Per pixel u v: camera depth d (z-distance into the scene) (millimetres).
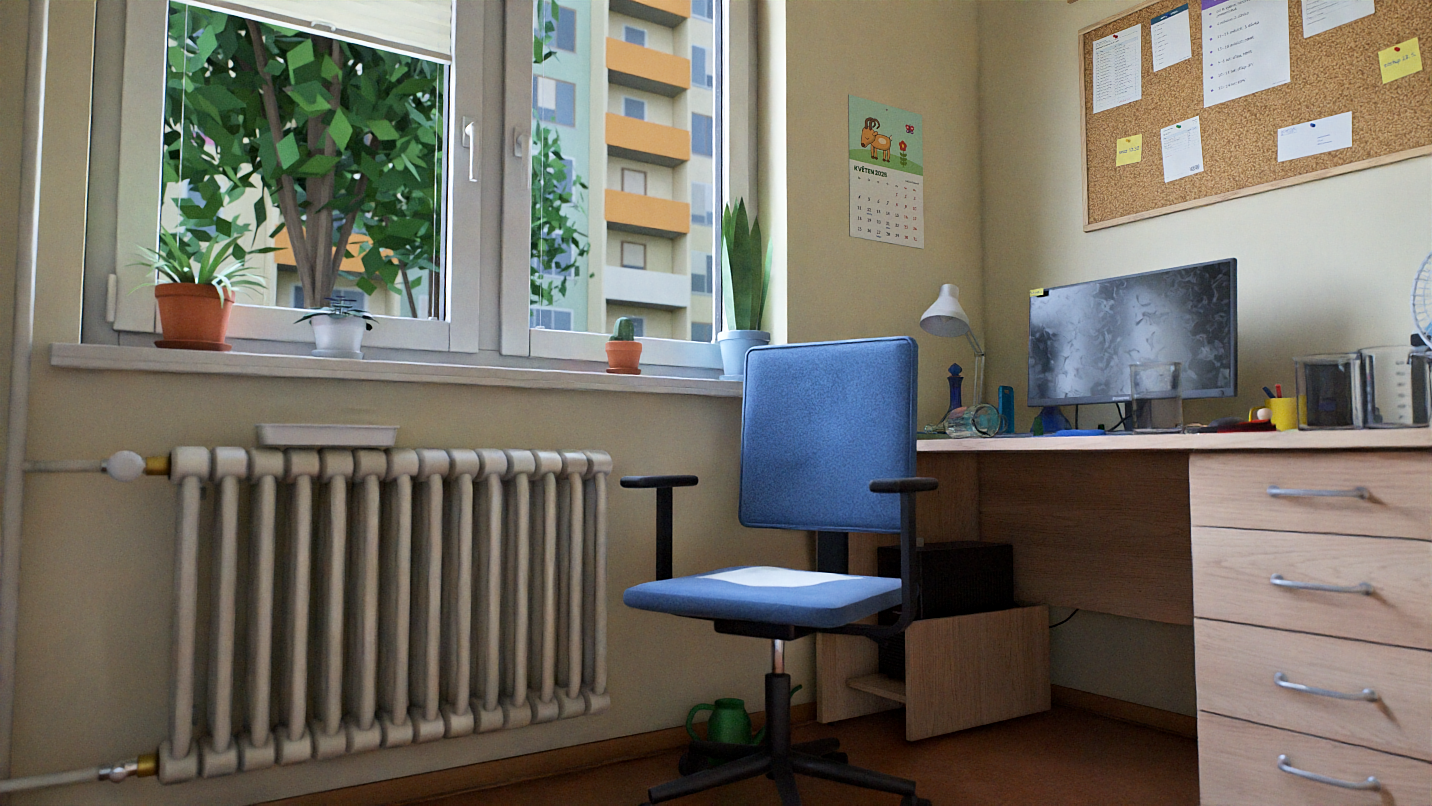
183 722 1574
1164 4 2536
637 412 2308
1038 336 2545
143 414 1735
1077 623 2701
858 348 2106
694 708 2186
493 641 1876
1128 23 2624
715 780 1823
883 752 2273
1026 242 2899
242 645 1803
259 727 1638
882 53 2841
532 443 2152
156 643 1726
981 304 3025
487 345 2241
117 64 1854
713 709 2200
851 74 2766
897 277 2824
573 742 2167
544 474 1977
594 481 2083
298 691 1675
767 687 1892
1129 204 2600
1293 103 2251
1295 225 2248
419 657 1857
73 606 1660
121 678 1693
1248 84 2340
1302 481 1520
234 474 1649
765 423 2197
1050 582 2635
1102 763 2191
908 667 2338
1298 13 2249
